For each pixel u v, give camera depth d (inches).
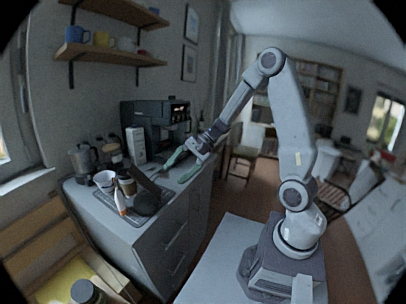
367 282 25.41
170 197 21.07
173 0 33.89
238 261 18.00
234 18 80.97
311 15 53.77
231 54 115.56
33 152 17.92
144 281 21.58
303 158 9.95
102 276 20.28
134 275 22.91
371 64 69.91
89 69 21.85
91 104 24.96
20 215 13.44
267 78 11.85
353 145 100.25
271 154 129.11
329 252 42.04
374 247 30.93
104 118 29.02
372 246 32.16
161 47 38.50
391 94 70.63
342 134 105.66
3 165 12.08
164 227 20.46
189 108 29.86
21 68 10.89
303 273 8.98
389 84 66.79
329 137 102.57
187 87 59.84
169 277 26.11
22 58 11.15
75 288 8.18
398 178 33.88
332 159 85.00
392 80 63.68
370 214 39.68
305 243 9.93
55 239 18.76
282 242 11.34
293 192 10.52
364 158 94.68
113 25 22.09
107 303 10.19
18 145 14.54
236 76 127.46
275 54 9.44
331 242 46.29
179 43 45.63
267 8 60.86
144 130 28.57
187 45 49.15
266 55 10.03
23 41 9.92
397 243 21.25
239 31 102.45
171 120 25.84
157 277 20.83
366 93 82.15
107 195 19.55
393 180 33.16
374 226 35.11
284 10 58.19
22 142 15.21
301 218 10.49
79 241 24.95
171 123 26.08
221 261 18.00
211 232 54.90
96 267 21.58
